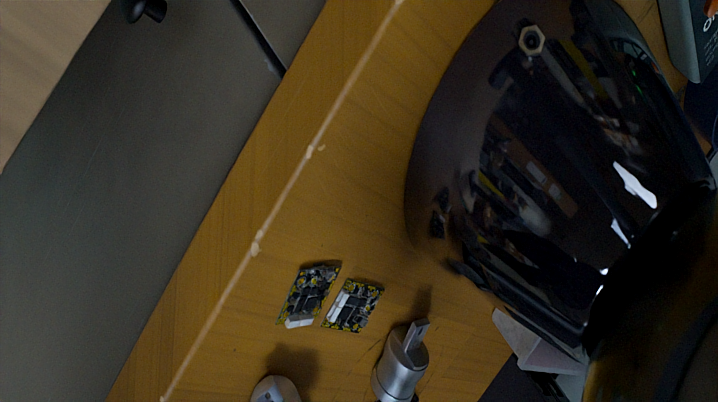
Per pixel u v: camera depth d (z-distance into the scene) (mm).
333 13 293
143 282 374
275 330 341
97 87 448
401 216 354
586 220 281
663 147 281
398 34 280
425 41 292
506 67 296
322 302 350
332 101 283
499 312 485
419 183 327
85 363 398
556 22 298
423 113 318
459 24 300
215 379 333
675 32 393
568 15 299
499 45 298
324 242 326
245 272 304
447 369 497
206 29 379
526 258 299
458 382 524
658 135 283
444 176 316
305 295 336
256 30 367
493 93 298
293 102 298
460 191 312
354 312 371
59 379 414
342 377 409
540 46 292
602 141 282
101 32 459
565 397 586
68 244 436
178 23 399
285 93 303
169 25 405
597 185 279
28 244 474
